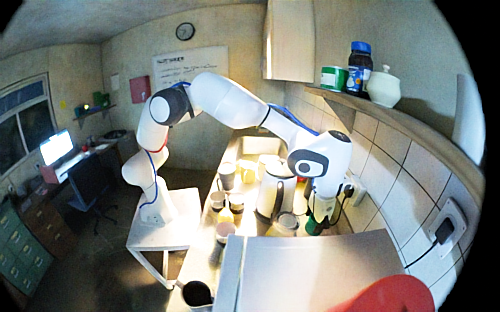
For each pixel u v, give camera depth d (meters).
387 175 0.291
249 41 1.563
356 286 0.132
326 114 0.721
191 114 0.416
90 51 1.525
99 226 1.427
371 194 0.356
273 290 0.162
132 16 1.208
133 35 1.617
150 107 0.371
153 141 0.508
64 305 0.405
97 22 0.972
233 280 0.183
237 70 1.767
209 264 0.434
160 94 0.350
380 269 0.137
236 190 0.768
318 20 0.613
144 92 1.947
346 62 0.470
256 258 0.212
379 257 0.158
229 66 1.755
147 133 0.482
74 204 1.127
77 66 1.390
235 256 0.219
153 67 1.848
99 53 1.728
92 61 1.647
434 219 0.099
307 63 0.830
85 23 0.842
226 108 0.360
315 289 0.151
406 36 0.122
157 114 0.364
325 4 0.466
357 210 0.417
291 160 0.376
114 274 0.959
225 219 0.538
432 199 0.119
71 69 1.298
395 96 0.178
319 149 0.340
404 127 0.116
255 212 0.608
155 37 1.633
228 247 0.234
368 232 0.213
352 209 0.449
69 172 0.916
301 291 0.154
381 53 0.252
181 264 1.183
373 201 0.340
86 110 1.677
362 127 0.421
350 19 0.335
